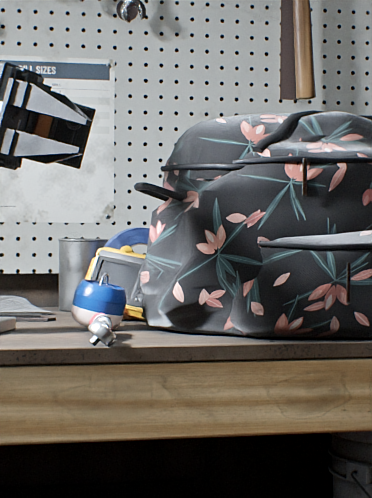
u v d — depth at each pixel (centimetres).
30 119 136.7
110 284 176.3
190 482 222.4
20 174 212.0
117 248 203.4
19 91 132.0
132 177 217.0
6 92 132.2
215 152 167.6
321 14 225.1
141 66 217.0
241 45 221.5
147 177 217.7
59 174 213.7
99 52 215.1
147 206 217.8
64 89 213.6
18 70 134.3
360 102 227.4
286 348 158.5
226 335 168.0
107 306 171.1
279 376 158.6
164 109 218.2
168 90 218.3
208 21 220.5
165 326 169.9
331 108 226.0
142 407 154.2
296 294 160.2
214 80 220.4
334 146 168.1
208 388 156.3
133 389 153.9
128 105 216.6
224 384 156.8
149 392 154.4
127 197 216.9
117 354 153.0
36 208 212.9
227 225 164.6
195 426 156.0
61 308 207.2
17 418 150.3
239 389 157.3
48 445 216.9
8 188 211.6
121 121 216.3
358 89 227.2
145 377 154.2
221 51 223.2
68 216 214.3
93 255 205.8
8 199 211.6
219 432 156.8
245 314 162.1
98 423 152.8
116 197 216.4
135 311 187.1
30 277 215.5
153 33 217.4
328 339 163.7
